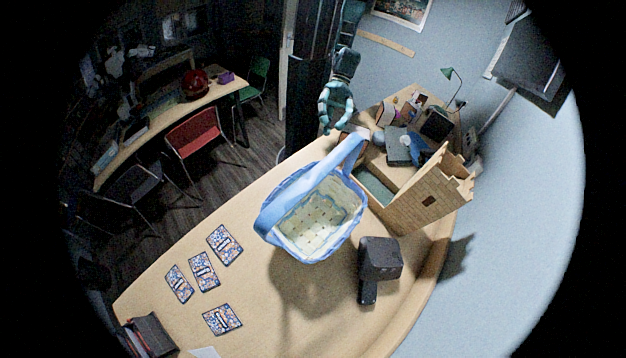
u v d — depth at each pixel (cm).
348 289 29.6
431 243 38.4
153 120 67.0
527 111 16.5
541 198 8.2
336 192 36.7
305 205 39.3
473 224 27.7
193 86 72.4
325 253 23.6
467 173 24.7
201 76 73.8
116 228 65.8
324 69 75.6
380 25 116.2
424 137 69.8
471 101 80.8
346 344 21.0
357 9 37.7
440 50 93.7
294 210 37.1
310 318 24.6
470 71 83.6
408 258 35.3
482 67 71.2
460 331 9.2
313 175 18.4
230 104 129.7
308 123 104.5
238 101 111.3
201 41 262.9
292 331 22.0
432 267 29.7
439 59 100.6
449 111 110.5
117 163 43.2
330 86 39.9
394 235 38.9
